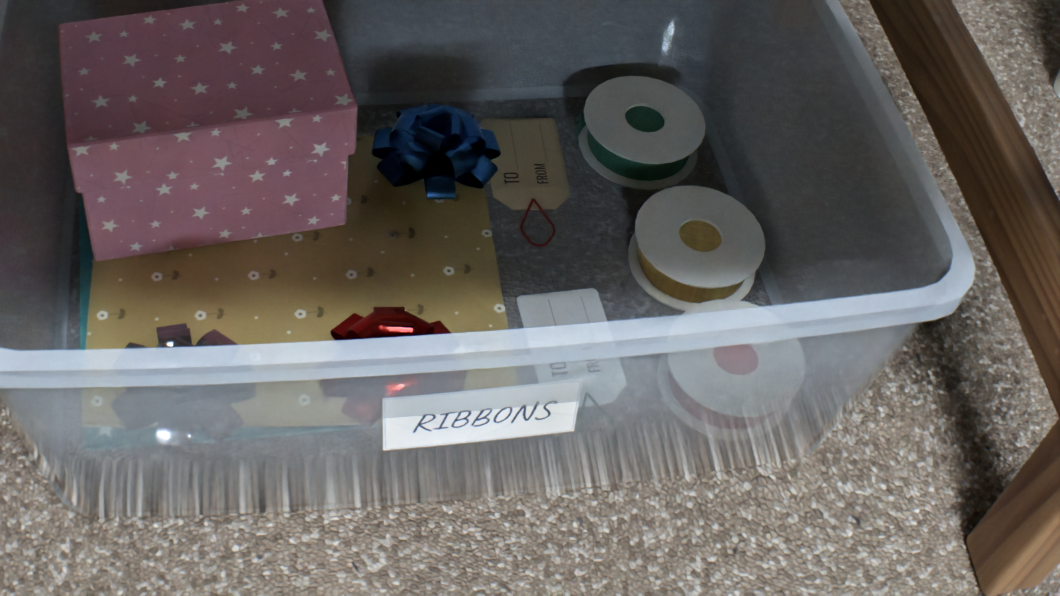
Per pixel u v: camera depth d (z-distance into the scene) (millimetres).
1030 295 538
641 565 552
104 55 616
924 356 656
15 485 545
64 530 532
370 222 671
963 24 640
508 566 546
